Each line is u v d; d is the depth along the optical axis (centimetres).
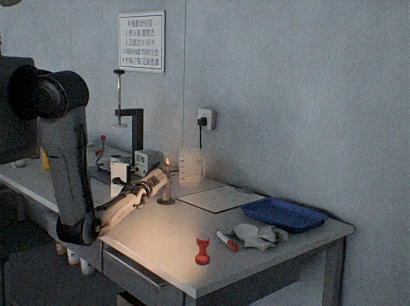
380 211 147.5
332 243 151.0
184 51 211.0
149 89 235.3
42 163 222.4
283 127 172.5
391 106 140.9
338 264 154.4
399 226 143.5
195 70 206.6
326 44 155.1
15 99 98.8
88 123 289.2
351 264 157.7
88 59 279.2
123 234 138.1
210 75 199.5
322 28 155.6
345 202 156.4
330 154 158.6
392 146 142.1
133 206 134.8
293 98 167.6
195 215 156.6
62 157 101.7
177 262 120.6
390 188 144.1
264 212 161.3
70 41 293.7
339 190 157.6
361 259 154.6
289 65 167.3
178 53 214.3
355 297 158.2
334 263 153.2
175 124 222.3
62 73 99.7
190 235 138.9
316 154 162.9
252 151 185.9
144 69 235.2
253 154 185.6
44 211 359.2
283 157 174.2
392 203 144.2
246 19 180.4
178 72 215.9
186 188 188.3
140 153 197.9
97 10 264.3
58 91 95.2
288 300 180.8
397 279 146.2
